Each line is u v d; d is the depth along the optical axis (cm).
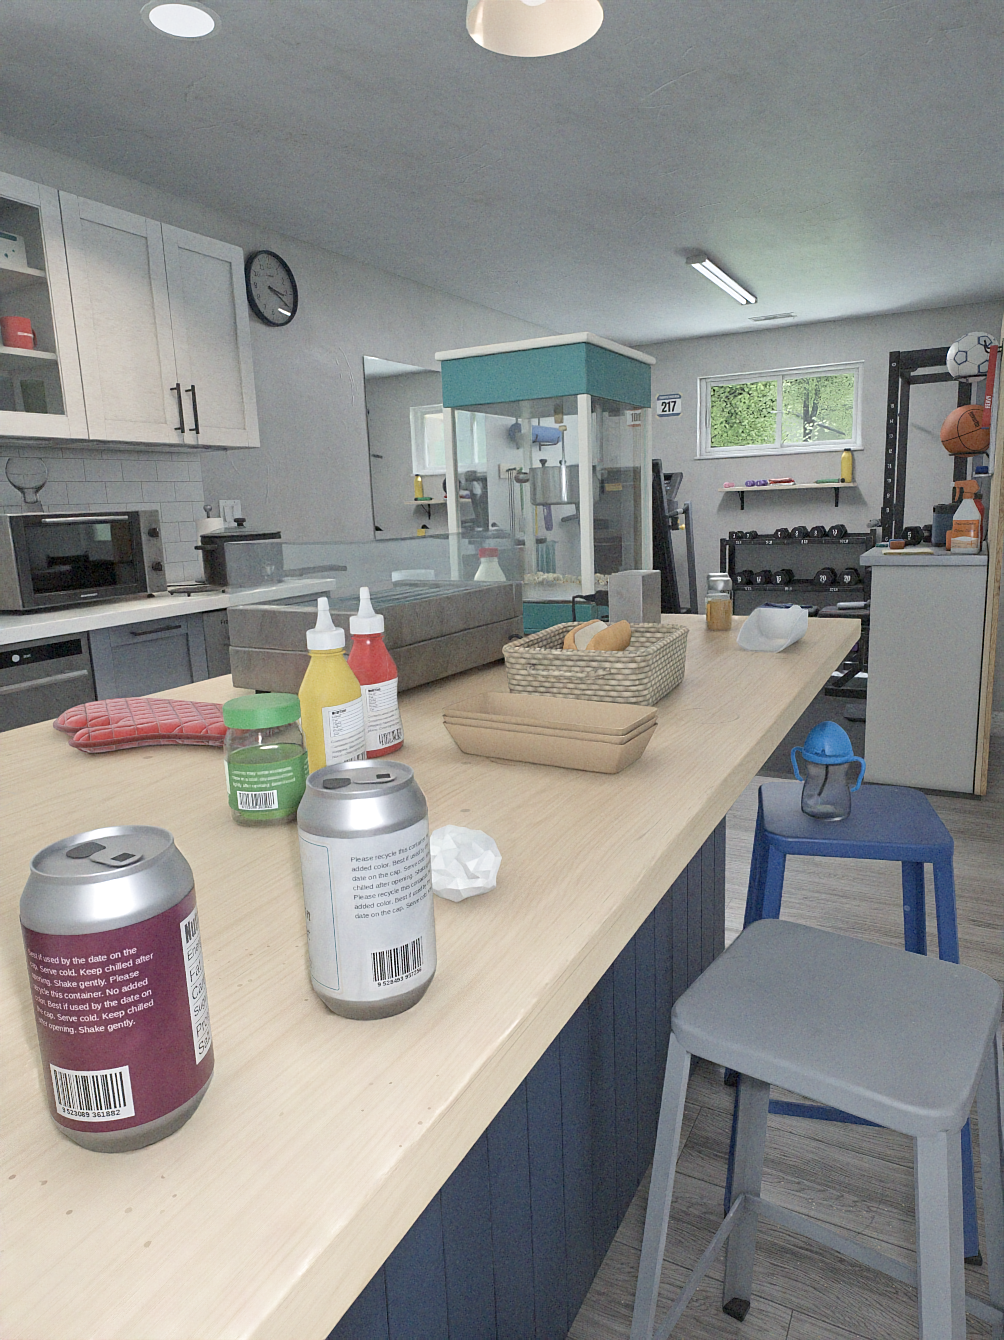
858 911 243.3
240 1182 33.8
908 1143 156.8
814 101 268.8
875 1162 152.7
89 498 300.3
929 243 432.5
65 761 93.5
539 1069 109.7
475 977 47.7
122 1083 34.3
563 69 242.5
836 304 567.3
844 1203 144.3
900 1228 139.0
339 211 351.2
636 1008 142.8
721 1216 142.7
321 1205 32.5
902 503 528.8
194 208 333.9
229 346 311.1
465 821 71.1
